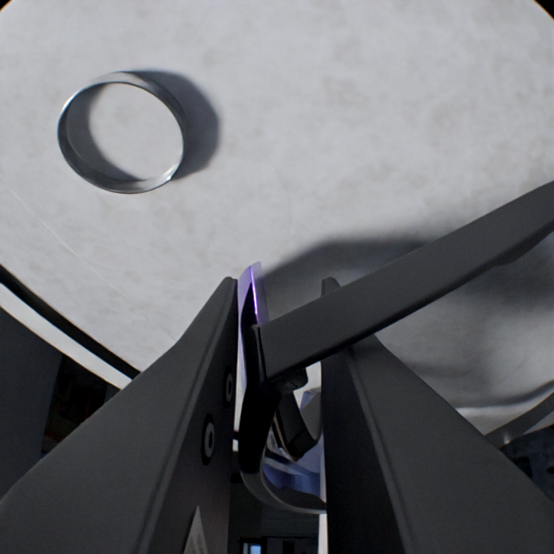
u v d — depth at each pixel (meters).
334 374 0.073
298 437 0.128
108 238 0.099
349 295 0.066
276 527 2.979
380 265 0.104
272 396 0.068
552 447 0.906
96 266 0.109
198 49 0.061
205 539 0.056
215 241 0.099
